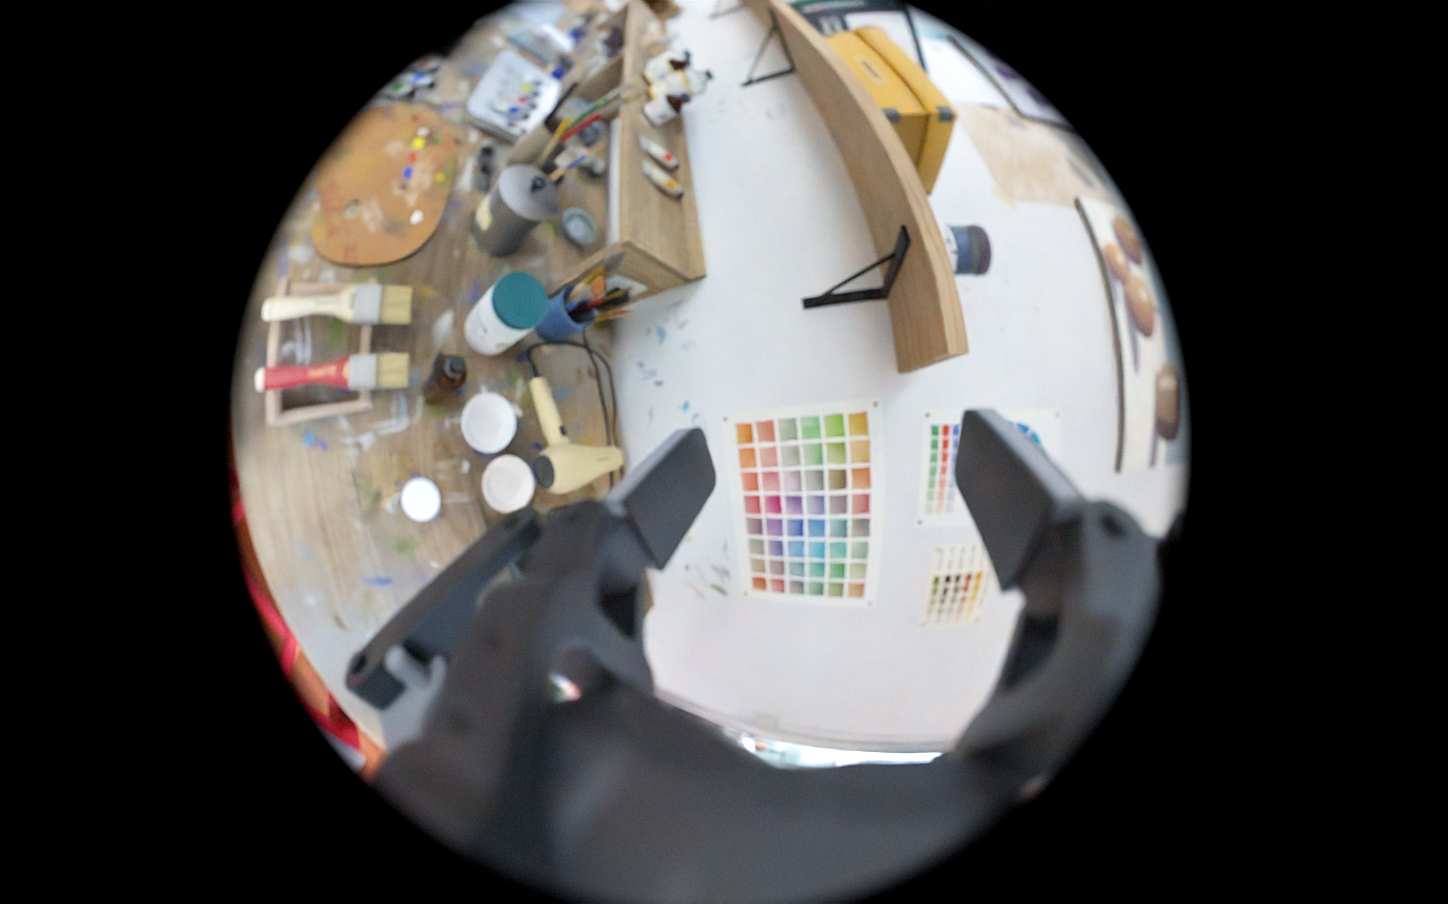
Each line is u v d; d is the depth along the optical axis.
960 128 0.187
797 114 0.331
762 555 0.546
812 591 0.507
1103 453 0.189
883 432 0.413
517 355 0.398
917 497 0.398
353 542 0.155
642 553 0.057
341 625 0.107
